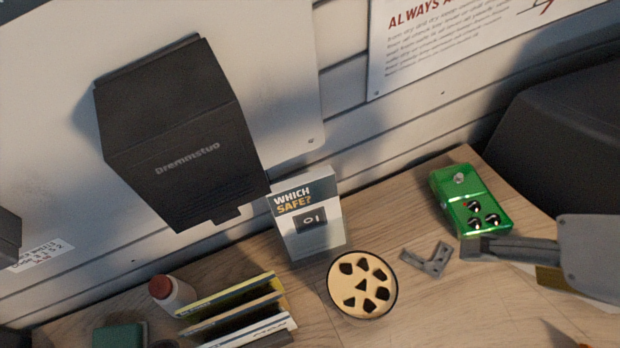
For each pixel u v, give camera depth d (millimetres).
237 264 701
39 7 282
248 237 750
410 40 448
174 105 294
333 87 482
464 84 565
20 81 324
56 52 314
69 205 472
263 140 489
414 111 580
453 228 610
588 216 316
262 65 390
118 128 299
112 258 651
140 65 334
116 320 713
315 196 548
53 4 284
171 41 337
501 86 601
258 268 685
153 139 282
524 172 633
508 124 615
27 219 469
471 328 542
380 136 606
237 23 343
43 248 527
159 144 289
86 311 742
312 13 361
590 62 611
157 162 303
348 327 588
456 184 622
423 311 568
